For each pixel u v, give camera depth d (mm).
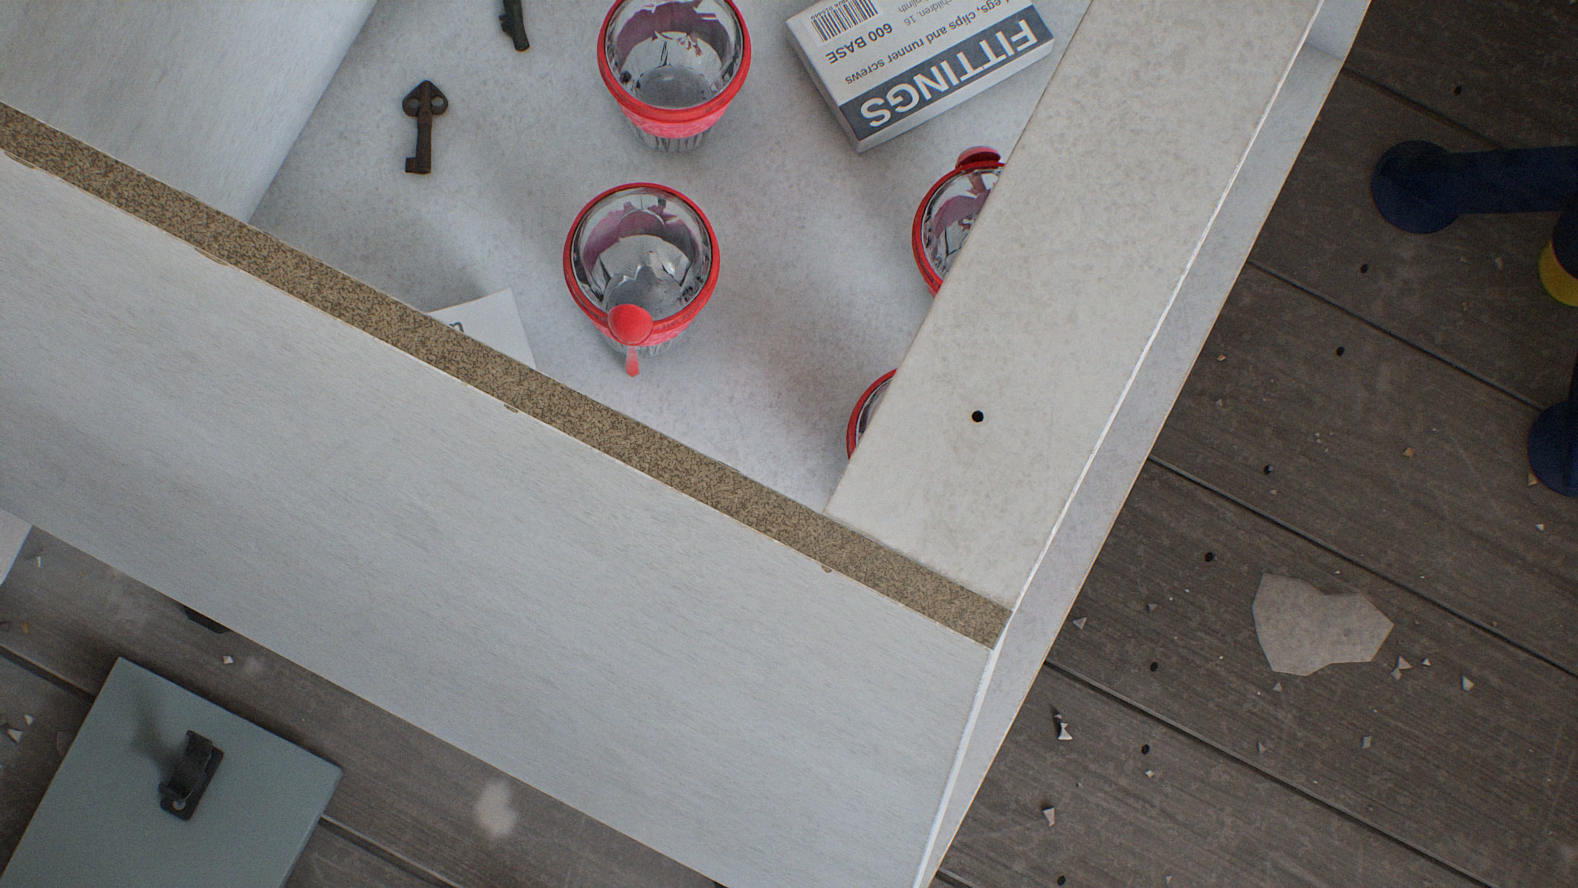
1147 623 2407
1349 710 2394
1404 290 2461
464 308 2213
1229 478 2429
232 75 2117
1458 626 2407
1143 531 2421
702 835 2112
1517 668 2400
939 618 1509
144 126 2013
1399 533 2422
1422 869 2370
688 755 1945
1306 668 2398
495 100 2308
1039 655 2228
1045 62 2316
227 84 2117
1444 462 2433
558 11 2322
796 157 2300
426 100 2301
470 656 1987
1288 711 2393
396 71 2312
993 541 1516
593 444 1525
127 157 2011
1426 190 2454
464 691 2076
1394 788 2382
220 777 2363
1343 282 2462
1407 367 2448
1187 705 2394
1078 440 1527
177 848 2352
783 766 1863
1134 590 2412
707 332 2274
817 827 1950
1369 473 2431
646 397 2264
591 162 2299
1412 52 2500
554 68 2313
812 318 2276
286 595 2079
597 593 1733
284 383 1669
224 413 1773
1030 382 1532
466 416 1572
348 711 2391
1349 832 2376
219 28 2054
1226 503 2425
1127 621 2407
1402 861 2371
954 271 1543
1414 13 2507
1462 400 2443
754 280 2282
